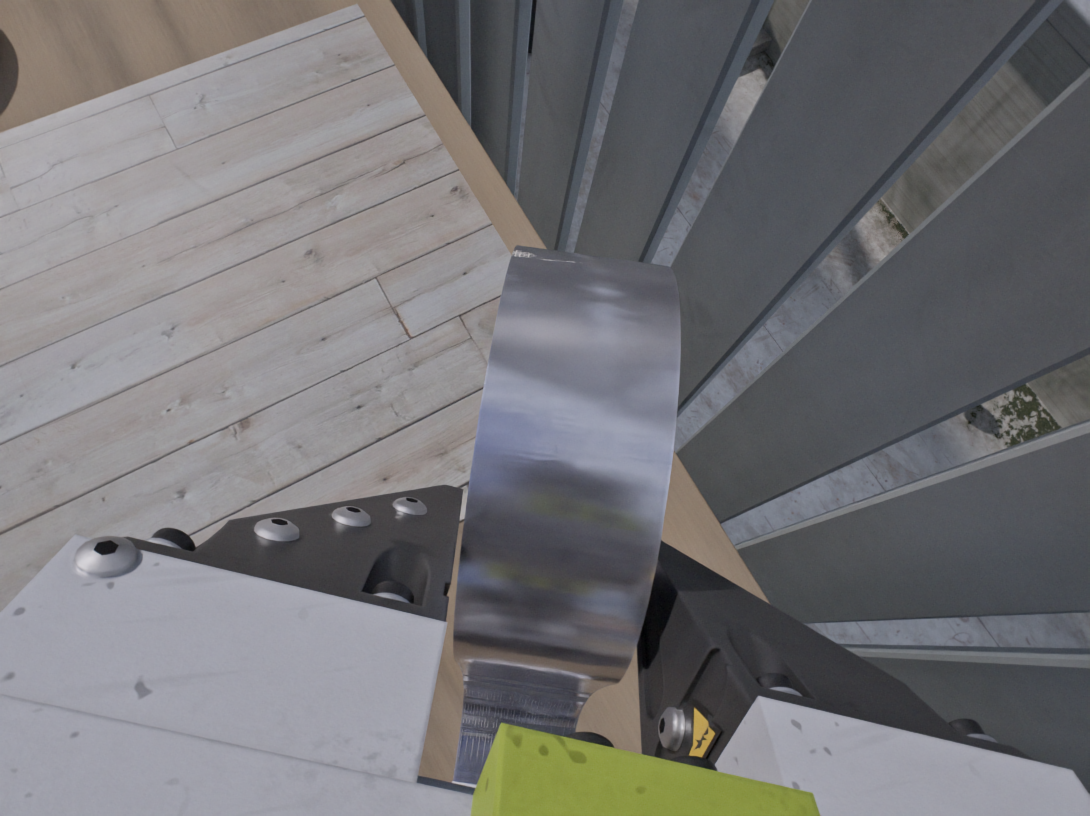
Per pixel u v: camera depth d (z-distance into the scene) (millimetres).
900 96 334
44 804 55
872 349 431
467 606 122
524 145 775
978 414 1299
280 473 379
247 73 455
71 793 56
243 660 71
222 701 67
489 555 118
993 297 339
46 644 67
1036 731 459
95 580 75
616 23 537
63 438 377
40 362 388
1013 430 1295
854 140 370
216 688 68
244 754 62
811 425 528
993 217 320
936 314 375
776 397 553
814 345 480
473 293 419
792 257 458
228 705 67
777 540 668
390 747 67
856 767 81
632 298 129
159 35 460
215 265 413
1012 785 85
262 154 438
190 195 426
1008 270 326
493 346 120
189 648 71
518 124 797
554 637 125
